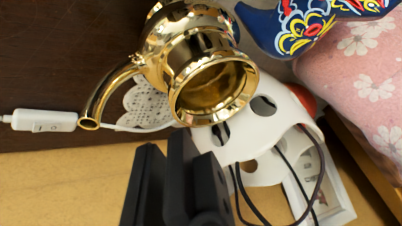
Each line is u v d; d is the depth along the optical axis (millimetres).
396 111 220
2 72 213
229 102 216
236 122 239
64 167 320
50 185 298
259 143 223
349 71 245
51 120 255
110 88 180
